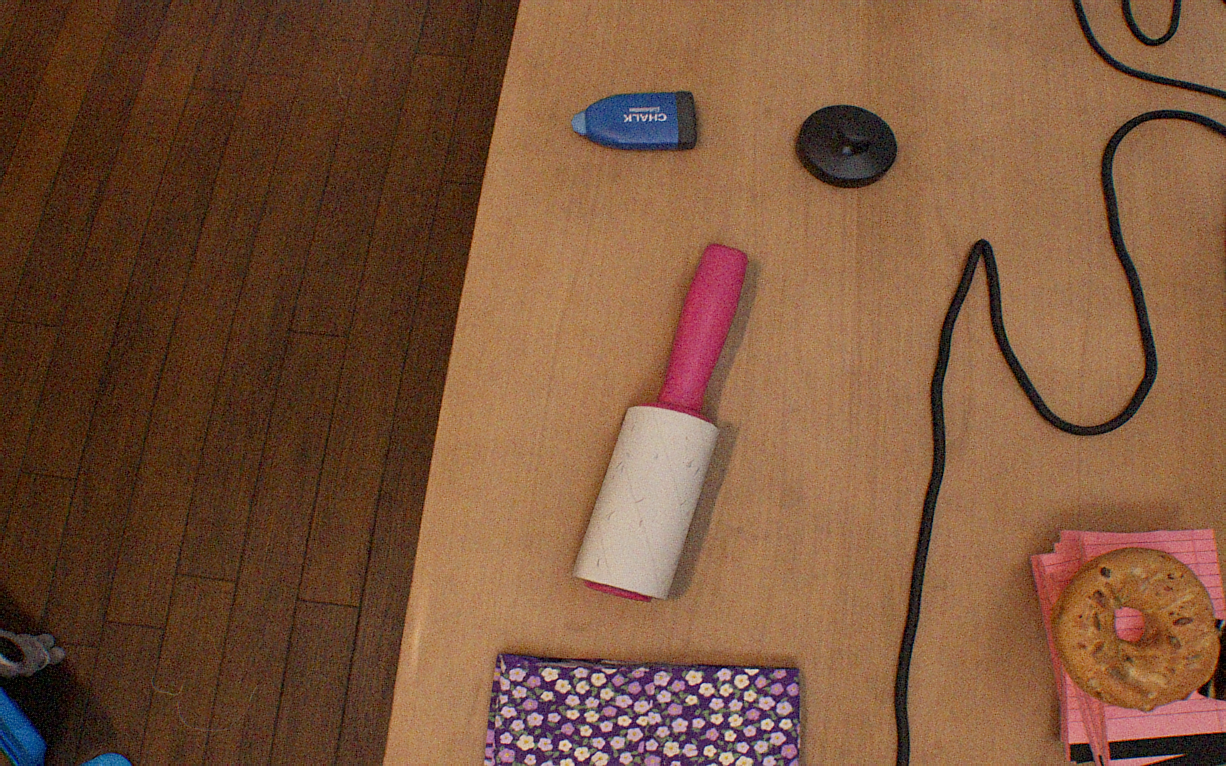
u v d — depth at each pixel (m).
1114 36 0.611
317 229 1.329
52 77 1.382
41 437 1.224
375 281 1.311
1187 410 0.536
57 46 1.398
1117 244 0.559
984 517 0.512
